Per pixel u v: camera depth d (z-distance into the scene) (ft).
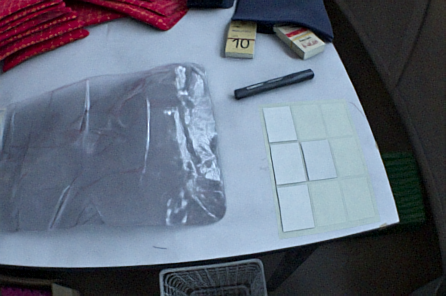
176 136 1.603
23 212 1.471
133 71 1.843
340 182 1.419
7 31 1.795
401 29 4.249
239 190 1.446
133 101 1.733
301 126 1.573
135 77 1.818
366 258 3.972
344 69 1.734
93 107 1.744
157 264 1.319
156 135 1.616
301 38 1.781
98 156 1.589
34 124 1.740
